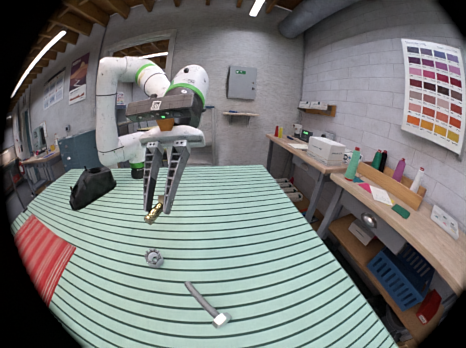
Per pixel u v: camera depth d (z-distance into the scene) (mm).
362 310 127
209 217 461
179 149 221
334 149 704
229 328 141
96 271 137
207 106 1343
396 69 424
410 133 450
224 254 328
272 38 1230
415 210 297
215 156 1555
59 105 583
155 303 152
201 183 672
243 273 278
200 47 1117
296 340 108
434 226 174
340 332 96
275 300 209
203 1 829
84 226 234
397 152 560
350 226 674
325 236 1118
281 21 1136
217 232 401
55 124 632
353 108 893
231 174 793
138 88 3499
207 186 652
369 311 114
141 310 119
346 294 187
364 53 625
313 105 1231
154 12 717
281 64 1392
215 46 1152
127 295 135
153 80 386
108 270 164
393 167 594
